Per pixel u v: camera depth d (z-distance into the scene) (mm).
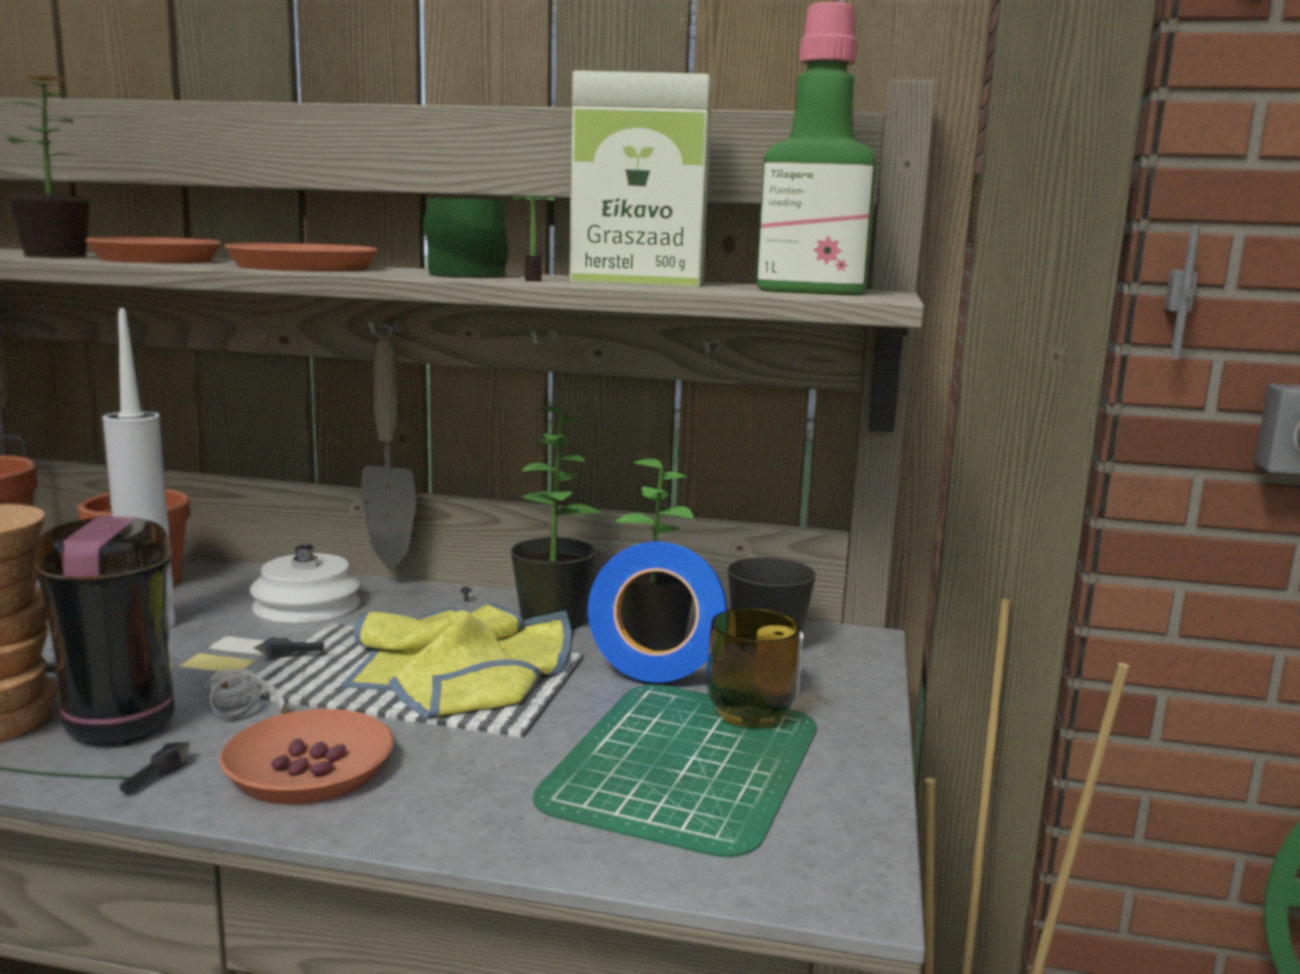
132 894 797
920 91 1022
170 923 796
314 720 872
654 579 1064
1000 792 1241
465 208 1005
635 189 993
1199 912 1228
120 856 791
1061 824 1236
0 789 777
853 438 1178
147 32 1231
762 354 1114
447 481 1289
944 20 1062
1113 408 1116
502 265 1044
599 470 1247
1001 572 1180
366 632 1026
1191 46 1024
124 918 804
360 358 1206
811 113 939
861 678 1022
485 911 737
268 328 1220
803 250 958
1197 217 1058
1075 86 1052
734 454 1210
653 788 806
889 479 1116
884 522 1128
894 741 899
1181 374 1095
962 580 1191
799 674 975
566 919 689
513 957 741
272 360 1298
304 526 1269
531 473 1265
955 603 1199
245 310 1220
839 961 656
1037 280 1101
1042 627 1186
